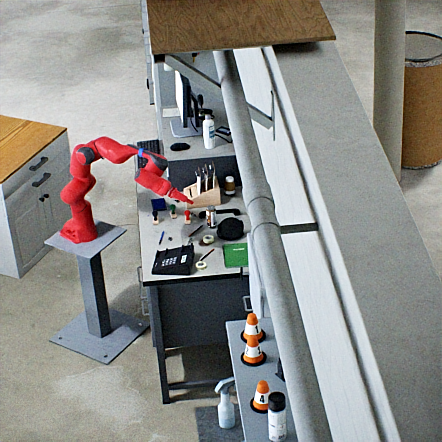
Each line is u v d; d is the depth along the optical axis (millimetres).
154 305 5871
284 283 3293
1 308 7100
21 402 6338
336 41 10279
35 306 7102
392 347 2840
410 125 8098
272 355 4483
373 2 11045
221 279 5784
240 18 4492
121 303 7090
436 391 2690
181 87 6303
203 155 6338
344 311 3227
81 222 6307
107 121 9162
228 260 5846
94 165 8568
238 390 4316
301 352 3027
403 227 3295
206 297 5925
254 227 3577
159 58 4337
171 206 6201
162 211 6295
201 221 6190
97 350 6688
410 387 2708
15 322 6971
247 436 4099
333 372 3578
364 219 3341
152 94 9320
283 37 4313
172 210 6218
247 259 5845
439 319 2924
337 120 3869
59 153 7465
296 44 4417
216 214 6242
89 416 6219
